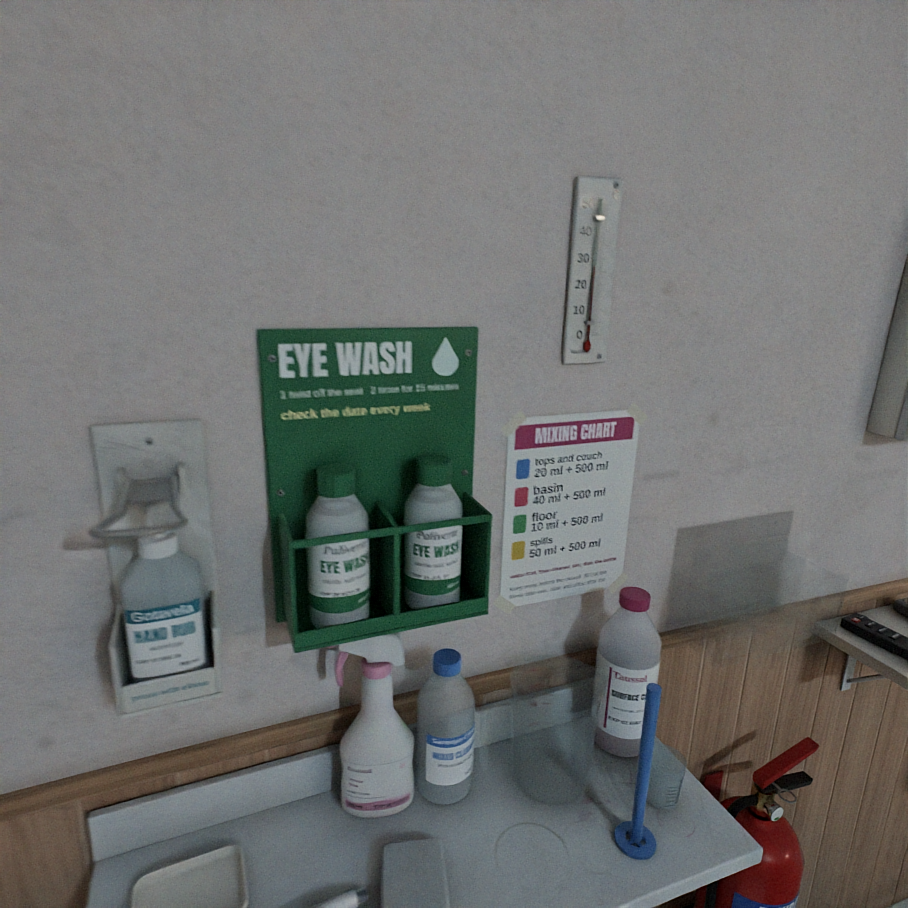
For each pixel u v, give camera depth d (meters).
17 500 0.612
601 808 0.802
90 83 0.545
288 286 0.648
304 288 0.655
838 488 1.068
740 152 0.808
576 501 0.865
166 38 0.556
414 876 0.688
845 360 0.987
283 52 0.590
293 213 0.631
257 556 0.718
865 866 1.449
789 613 1.095
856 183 0.893
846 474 1.065
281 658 0.766
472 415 0.761
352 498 0.733
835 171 0.874
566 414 0.819
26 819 0.696
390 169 0.654
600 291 0.778
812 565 1.101
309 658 0.780
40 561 0.635
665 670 1.022
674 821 0.788
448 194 0.683
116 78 0.550
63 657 0.670
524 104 0.687
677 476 0.926
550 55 0.683
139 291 0.600
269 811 0.786
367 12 0.607
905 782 1.413
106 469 0.624
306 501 0.713
